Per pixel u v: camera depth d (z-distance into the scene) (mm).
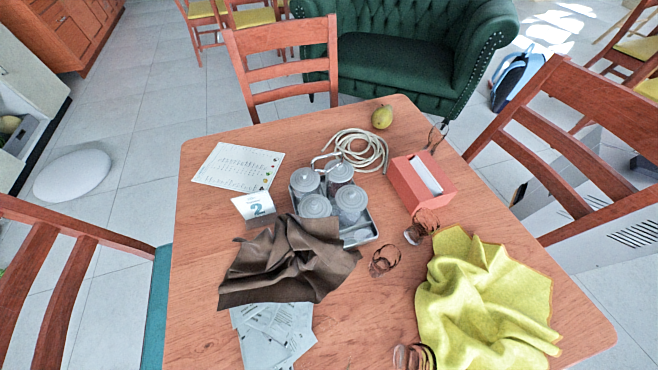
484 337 361
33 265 484
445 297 358
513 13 1088
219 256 465
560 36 2544
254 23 1913
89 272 1199
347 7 1698
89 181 1446
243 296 406
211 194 555
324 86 977
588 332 371
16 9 1856
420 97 1508
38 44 2056
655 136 475
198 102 2050
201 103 2039
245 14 2021
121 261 1227
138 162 1646
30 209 497
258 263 442
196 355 371
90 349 1002
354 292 417
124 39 2897
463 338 337
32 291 1153
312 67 916
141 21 3235
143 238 1300
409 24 1653
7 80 1571
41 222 512
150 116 1955
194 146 654
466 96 1378
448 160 591
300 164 601
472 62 1240
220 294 422
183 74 2344
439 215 501
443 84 1408
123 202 1449
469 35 1227
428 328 362
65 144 1785
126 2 3745
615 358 924
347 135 637
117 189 1511
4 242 1315
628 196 510
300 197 490
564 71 587
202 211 528
